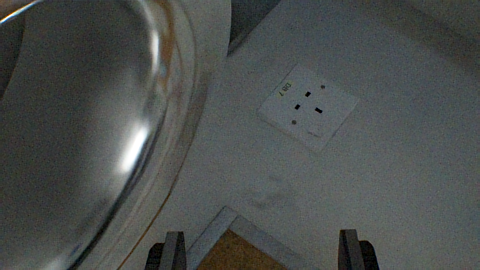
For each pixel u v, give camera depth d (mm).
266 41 766
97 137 301
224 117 707
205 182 665
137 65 272
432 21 796
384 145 695
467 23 760
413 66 755
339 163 682
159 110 285
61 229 295
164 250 249
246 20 757
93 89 296
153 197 313
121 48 270
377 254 628
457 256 628
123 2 225
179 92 280
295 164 680
